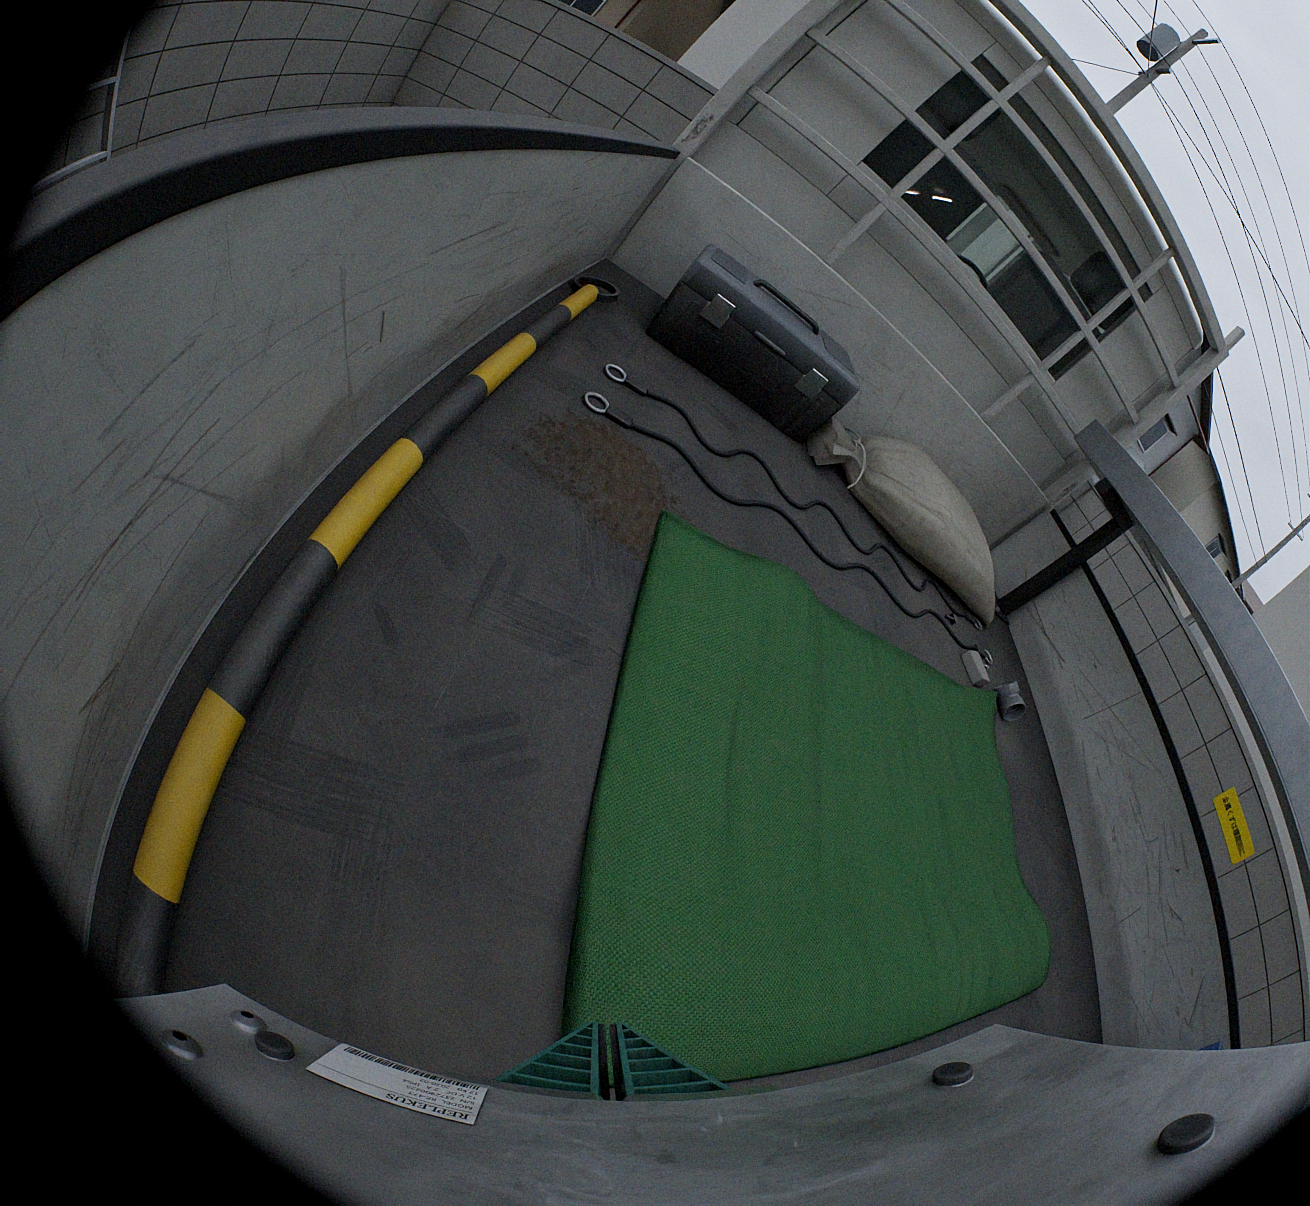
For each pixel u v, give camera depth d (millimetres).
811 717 535
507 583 391
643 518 562
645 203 907
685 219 927
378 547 319
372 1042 104
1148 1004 411
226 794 140
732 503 708
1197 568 731
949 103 805
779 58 706
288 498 263
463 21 1473
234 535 198
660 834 335
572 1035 73
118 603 88
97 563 70
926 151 888
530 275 576
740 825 389
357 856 185
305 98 1073
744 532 684
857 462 1022
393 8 1051
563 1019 192
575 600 432
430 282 316
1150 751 778
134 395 75
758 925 311
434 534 364
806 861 403
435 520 372
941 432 1249
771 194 947
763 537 709
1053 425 1288
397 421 392
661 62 1889
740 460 802
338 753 216
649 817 341
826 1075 243
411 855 211
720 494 691
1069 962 529
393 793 228
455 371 483
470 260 363
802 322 936
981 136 1230
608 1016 197
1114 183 812
